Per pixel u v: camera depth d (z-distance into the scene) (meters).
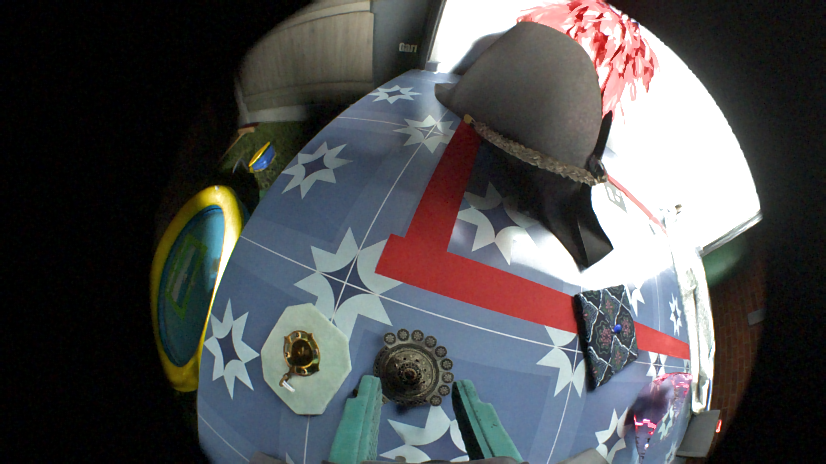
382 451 0.119
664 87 0.162
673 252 0.334
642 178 0.431
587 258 0.213
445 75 0.338
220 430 0.065
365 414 0.078
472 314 0.174
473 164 0.232
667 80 0.140
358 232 0.173
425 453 0.126
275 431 0.095
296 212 0.164
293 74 0.723
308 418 0.112
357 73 0.855
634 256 0.264
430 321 0.164
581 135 0.156
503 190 0.227
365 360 0.143
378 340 0.150
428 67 0.326
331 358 0.132
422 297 0.169
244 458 0.066
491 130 0.212
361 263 0.166
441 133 0.242
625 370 0.192
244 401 0.093
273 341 0.120
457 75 0.351
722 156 0.167
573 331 0.190
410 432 0.131
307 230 0.162
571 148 0.169
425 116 0.251
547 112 0.153
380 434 0.125
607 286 0.223
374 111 0.237
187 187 0.637
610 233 0.260
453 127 0.253
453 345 0.162
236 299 0.121
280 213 0.159
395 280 0.168
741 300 0.607
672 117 0.213
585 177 0.185
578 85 0.117
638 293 0.240
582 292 0.199
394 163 0.207
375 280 0.164
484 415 0.089
